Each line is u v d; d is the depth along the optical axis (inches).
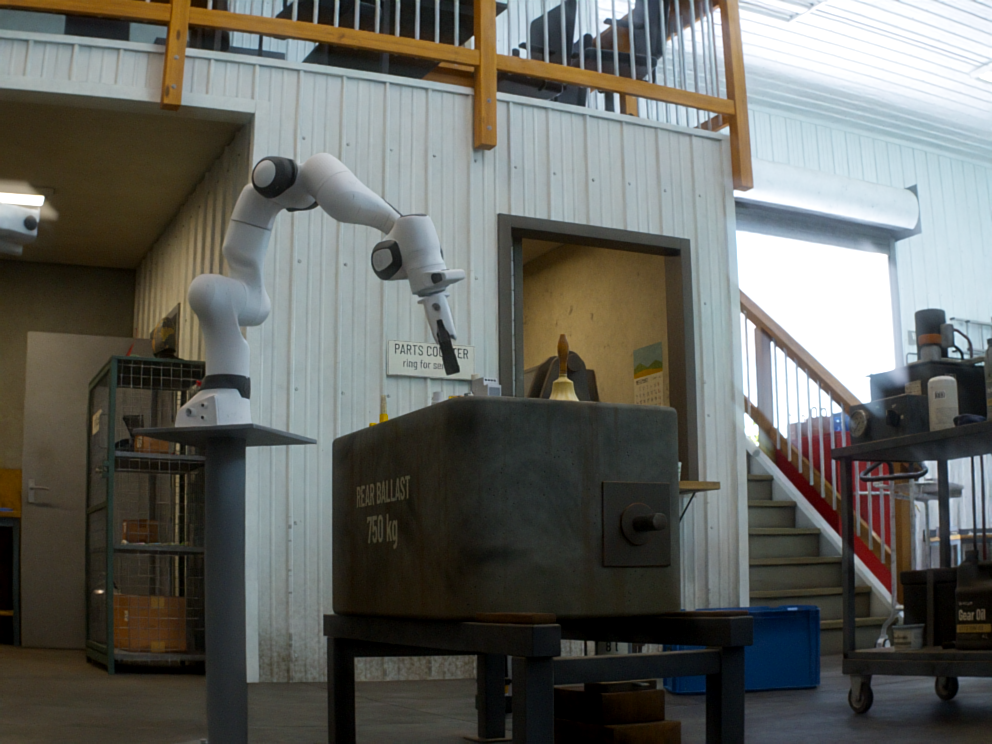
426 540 107.25
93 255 340.93
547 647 90.96
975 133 573.02
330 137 243.22
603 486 106.84
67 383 311.97
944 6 439.30
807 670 190.71
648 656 96.00
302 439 123.93
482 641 98.05
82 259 344.68
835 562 301.99
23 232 62.89
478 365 249.71
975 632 133.81
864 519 320.76
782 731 136.32
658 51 289.59
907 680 192.81
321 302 237.55
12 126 239.79
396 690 208.96
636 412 109.52
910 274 577.56
